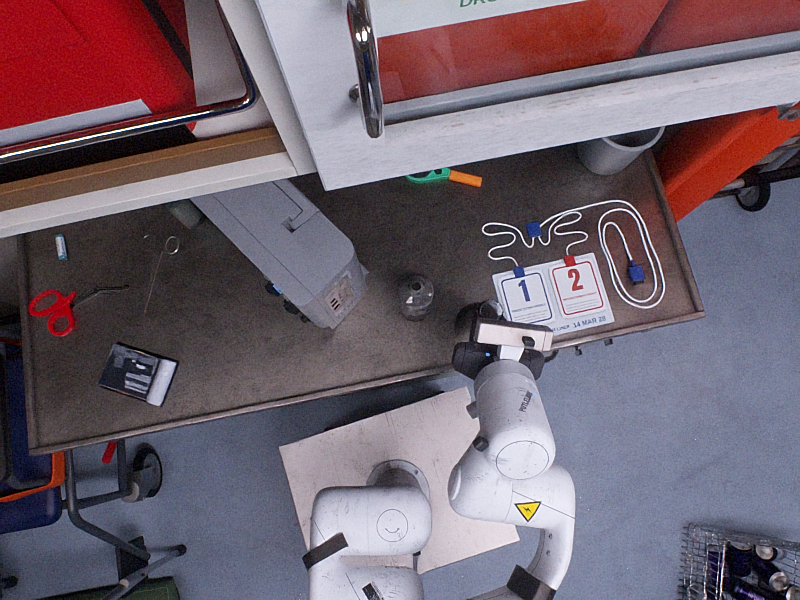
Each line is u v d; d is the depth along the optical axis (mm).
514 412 558
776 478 1626
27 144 358
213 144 416
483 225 972
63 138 359
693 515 1609
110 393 922
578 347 1390
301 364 927
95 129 360
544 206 977
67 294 961
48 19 286
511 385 600
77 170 414
